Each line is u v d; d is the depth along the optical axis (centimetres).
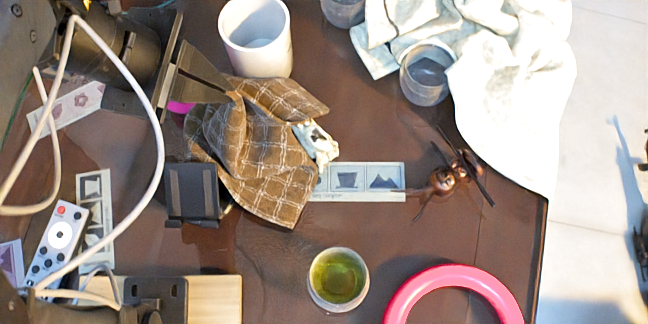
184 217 65.4
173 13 50.2
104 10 45.3
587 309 119.3
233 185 66.4
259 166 67.4
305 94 69.7
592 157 131.3
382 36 72.4
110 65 46.4
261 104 67.9
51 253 65.2
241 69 69.6
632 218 126.1
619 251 123.5
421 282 63.5
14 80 30.3
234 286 64.5
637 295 120.1
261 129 68.7
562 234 125.1
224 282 64.6
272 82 69.1
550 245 124.2
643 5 146.4
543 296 120.4
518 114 72.3
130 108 50.8
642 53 141.1
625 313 118.8
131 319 46.8
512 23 71.1
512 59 71.6
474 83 72.8
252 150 68.7
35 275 64.3
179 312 62.5
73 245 65.7
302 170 69.6
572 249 123.9
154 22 51.3
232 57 67.9
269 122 64.6
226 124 61.3
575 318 118.7
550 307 119.6
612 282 121.2
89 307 41.4
